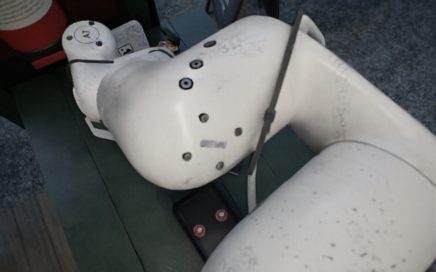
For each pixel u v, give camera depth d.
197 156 0.143
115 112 0.166
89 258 0.592
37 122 0.711
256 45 0.152
